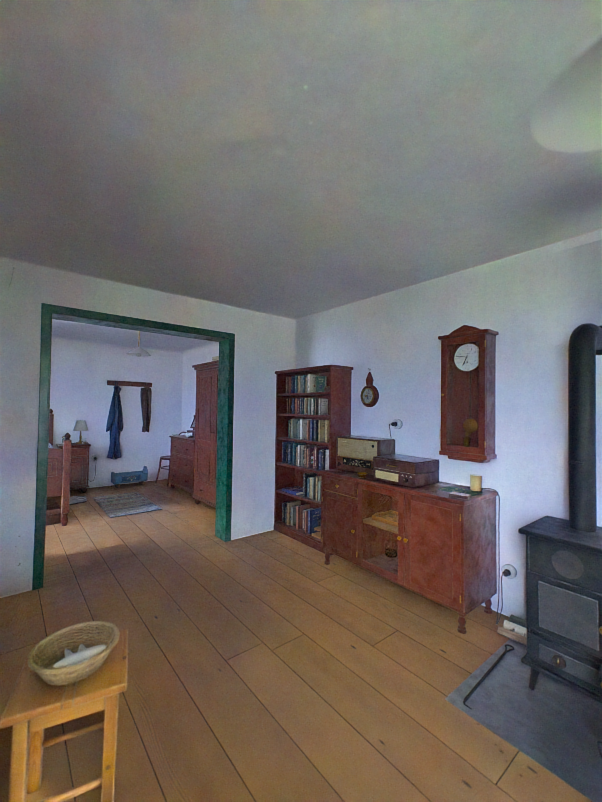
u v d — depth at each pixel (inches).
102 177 65.98
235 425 147.01
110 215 78.93
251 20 39.16
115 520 168.96
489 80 45.82
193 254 98.05
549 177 64.40
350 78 45.61
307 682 71.13
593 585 63.31
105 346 240.98
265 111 50.73
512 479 94.94
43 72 45.81
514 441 94.77
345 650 80.53
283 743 58.47
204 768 54.48
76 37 41.44
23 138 57.02
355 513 113.11
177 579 112.19
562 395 86.98
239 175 64.54
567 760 56.81
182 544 140.42
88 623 54.70
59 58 43.94
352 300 137.28
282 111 50.68
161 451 263.33
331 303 141.56
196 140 56.39
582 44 41.55
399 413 122.35
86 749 57.42
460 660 78.14
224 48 42.16
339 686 70.27
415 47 41.78
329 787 52.02
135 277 116.41
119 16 39.13
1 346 101.67
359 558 111.24
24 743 43.38
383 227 82.08
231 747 57.73
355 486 113.37
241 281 118.33
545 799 51.31
